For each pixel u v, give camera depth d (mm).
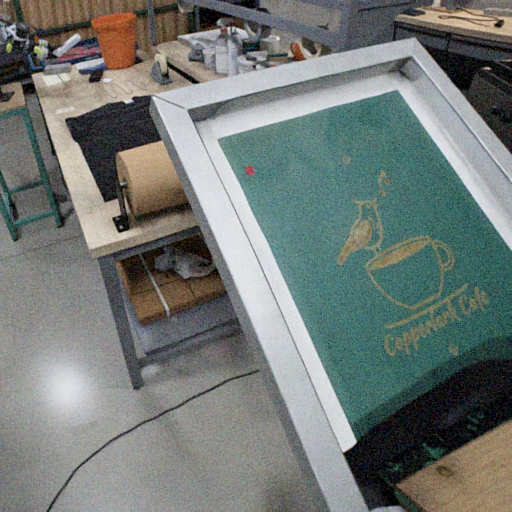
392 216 502
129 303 1659
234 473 1218
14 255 2300
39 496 1230
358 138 553
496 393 406
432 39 2306
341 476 338
